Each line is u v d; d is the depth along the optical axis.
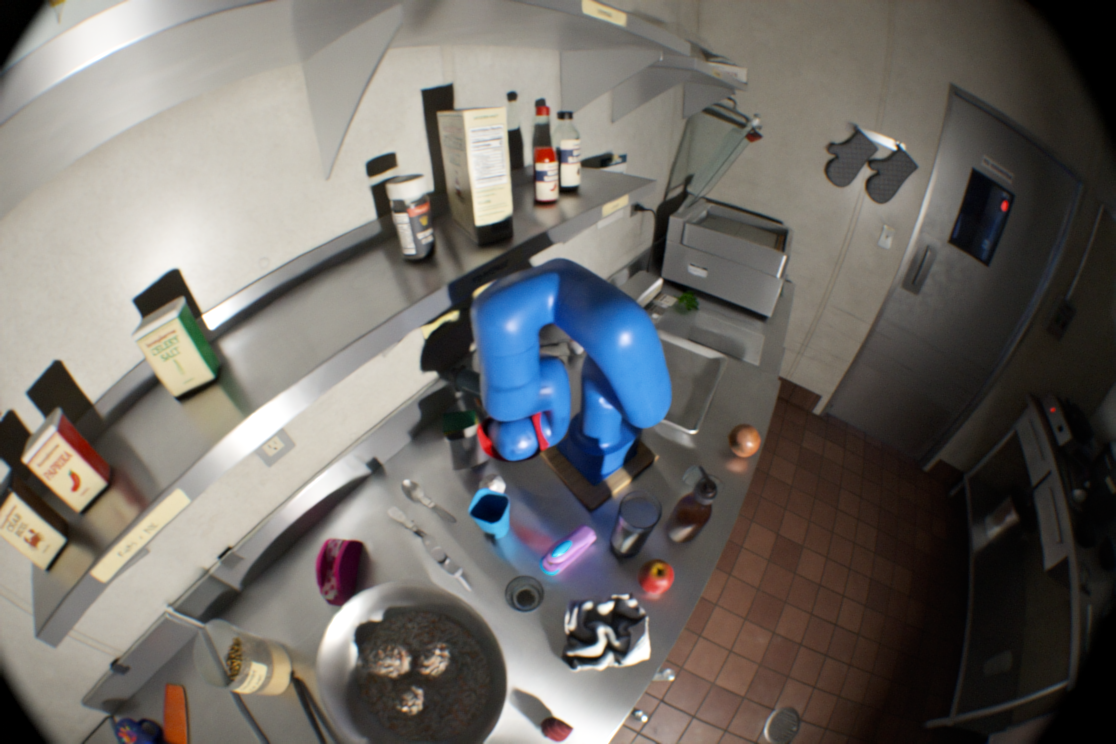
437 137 0.570
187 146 0.257
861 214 1.211
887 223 1.137
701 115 1.447
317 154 0.418
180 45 0.096
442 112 0.460
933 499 1.345
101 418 0.255
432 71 0.486
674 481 0.734
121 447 0.246
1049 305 0.564
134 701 0.226
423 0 0.206
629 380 0.416
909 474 1.511
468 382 0.741
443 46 0.471
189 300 0.347
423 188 0.442
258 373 0.334
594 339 0.381
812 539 1.375
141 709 0.222
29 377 0.143
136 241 0.251
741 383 0.937
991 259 0.800
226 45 0.142
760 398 0.892
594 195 0.710
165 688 0.289
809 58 0.940
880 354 1.506
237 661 0.370
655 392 0.461
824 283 1.530
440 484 0.748
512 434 0.537
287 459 0.579
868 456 1.663
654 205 1.500
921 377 1.362
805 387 1.915
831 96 0.990
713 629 1.161
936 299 1.132
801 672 0.934
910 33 0.531
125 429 0.266
